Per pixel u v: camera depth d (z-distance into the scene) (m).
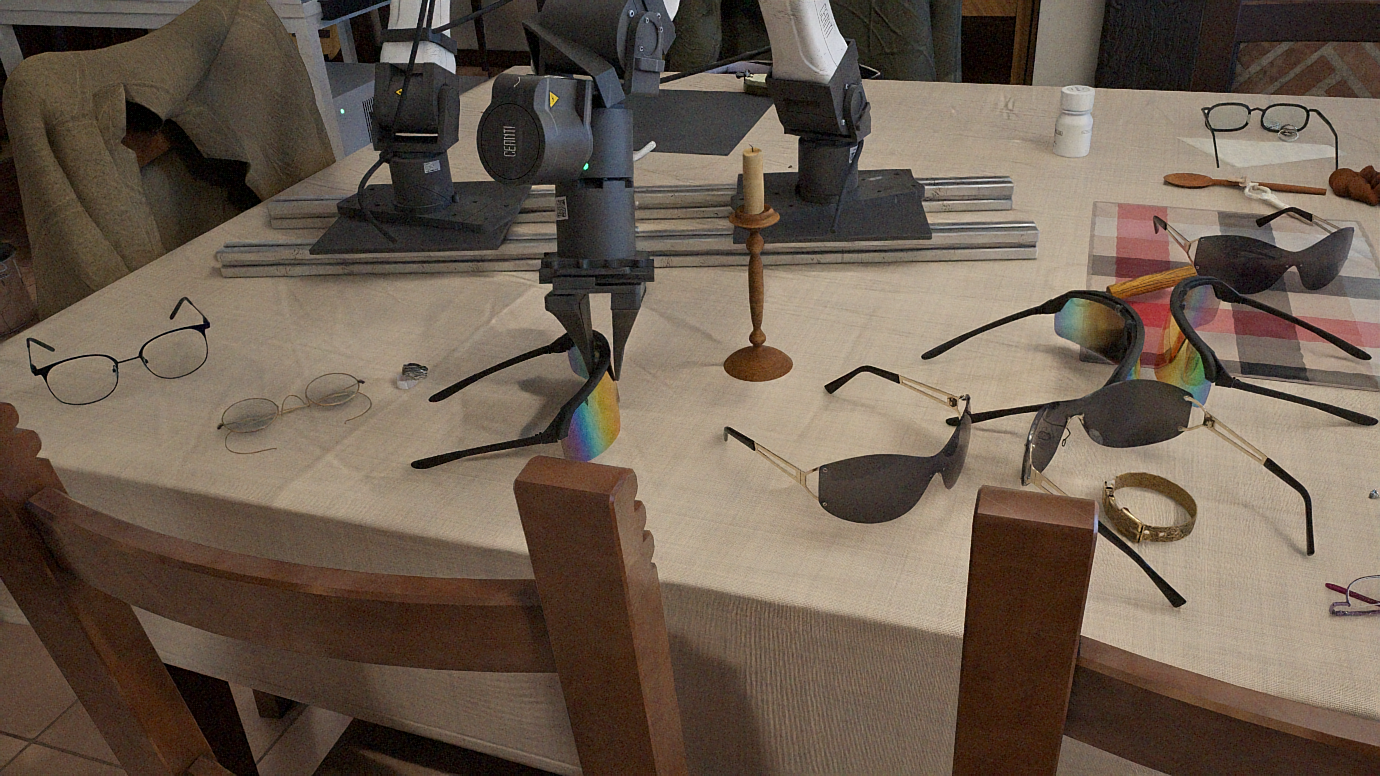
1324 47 2.362
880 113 1.574
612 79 0.739
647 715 0.557
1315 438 0.814
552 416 0.895
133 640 0.729
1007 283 1.069
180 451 0.874
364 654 0.579
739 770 0.782
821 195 1.144
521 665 0.568
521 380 0.949
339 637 0.575
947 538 0.734
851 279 1.094
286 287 1.145
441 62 1.149
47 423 0.923
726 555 0.726
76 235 1.214
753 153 0.856
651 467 0.824
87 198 1.224
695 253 1.135
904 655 0.679
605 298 1.084
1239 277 1.011
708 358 0.967
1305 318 0.975
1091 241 1.144
